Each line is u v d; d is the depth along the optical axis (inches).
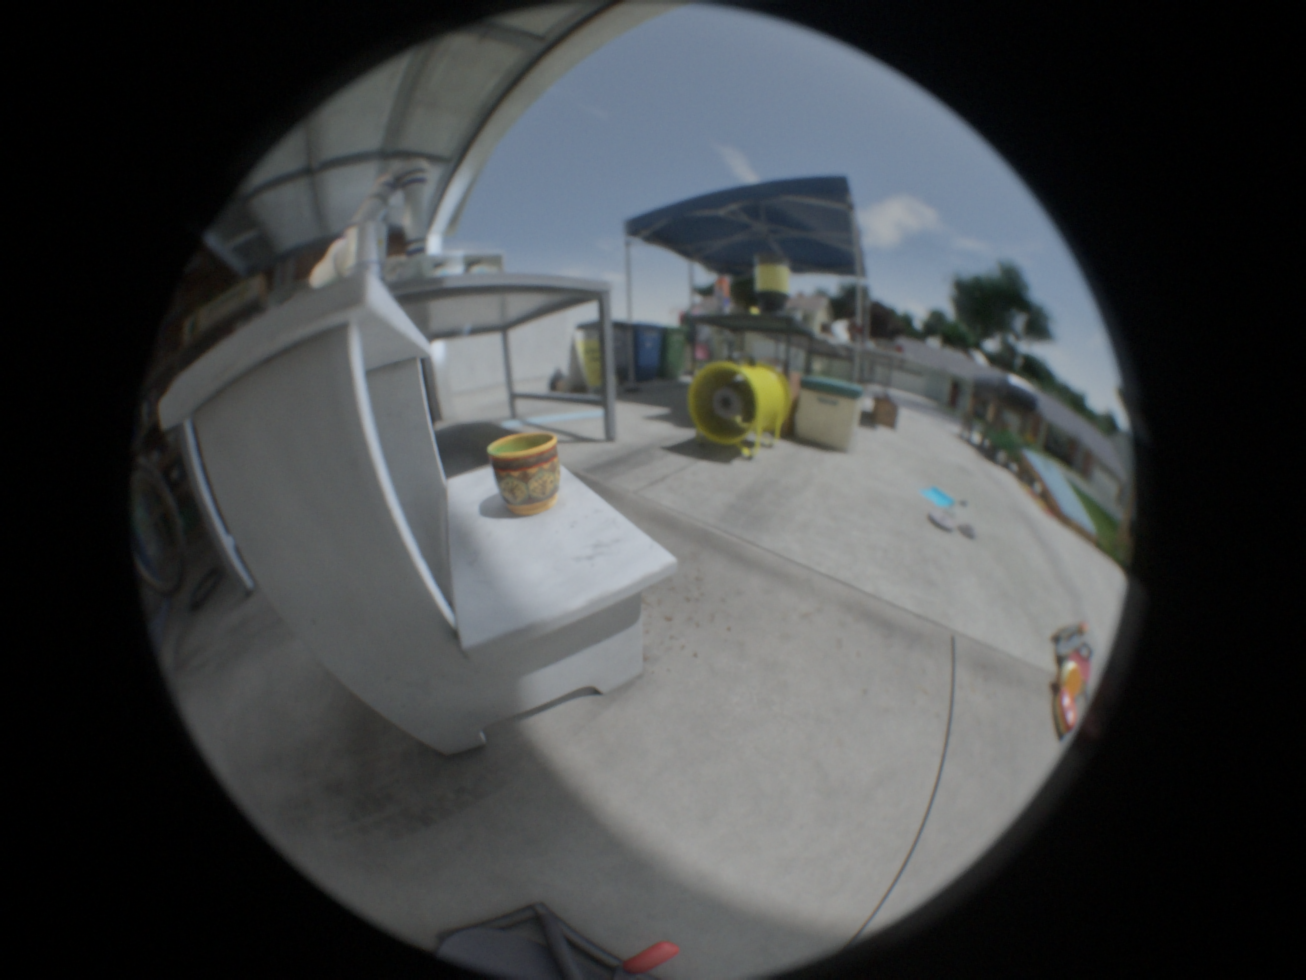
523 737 11.45
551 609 8.57
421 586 6.52
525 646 9.52
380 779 6.29
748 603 20.14
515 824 6.73
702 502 34.53
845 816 5.15
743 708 12.82
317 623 4.57
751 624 18.34
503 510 14.33
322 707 8.37
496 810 7.23
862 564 22.17
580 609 8.85
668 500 35.24
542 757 10.51
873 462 47.11
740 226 103.34
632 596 11.73
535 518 13.56
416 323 40.90
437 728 8.44
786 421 60.39
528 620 8.12
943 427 109.48
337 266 15.17
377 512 5.24
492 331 71.84
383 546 5.56
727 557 25.22
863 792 5.94
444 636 7.43
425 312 35.72
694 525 30.16
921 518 27.77
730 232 108.49
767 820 6.56
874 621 16.21
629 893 3.75
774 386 46.87
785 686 13.57
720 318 57.60
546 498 13.70
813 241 93.16
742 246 122.23
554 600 8.92
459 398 190.77
